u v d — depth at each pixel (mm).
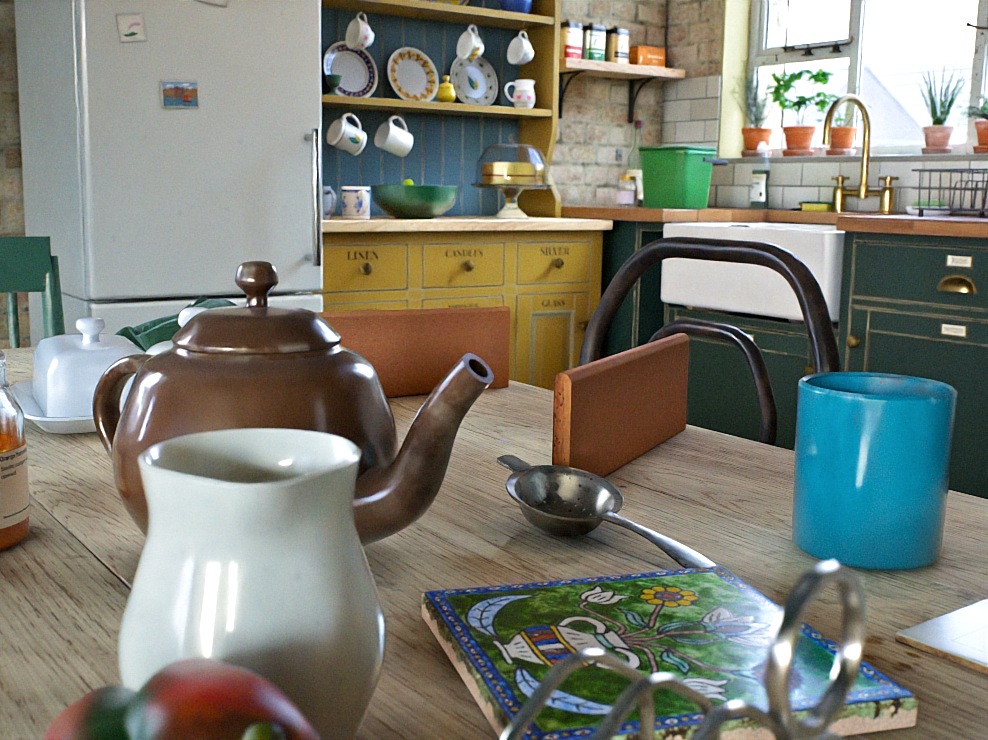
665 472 791
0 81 3019
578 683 420
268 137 2793
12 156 3063
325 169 3573
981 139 3327
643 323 3748
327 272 3147
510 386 1126
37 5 2798
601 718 392
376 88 3636
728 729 392
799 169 3841
